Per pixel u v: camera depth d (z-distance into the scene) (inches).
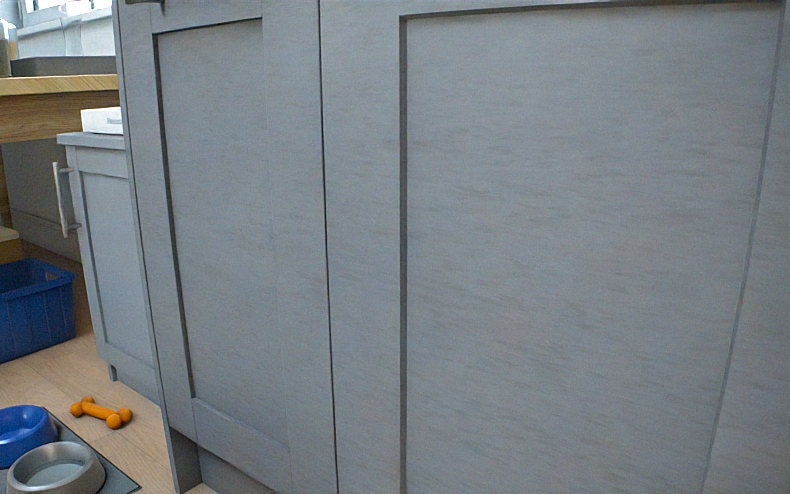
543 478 21.28
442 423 23.70
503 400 21.59
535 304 19.85
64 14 81.89
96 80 56.37
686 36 15.01
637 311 17.69
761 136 14.48
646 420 18.29
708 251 15.99
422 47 20.15
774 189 14.35
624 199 17.15
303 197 25.31
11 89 50.22
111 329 52.71
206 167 29.68
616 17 16.00
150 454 45.35
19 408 47.39
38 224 103.67
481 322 21.39
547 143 18.23
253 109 26.46
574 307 18.98
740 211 15.23
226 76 27.10
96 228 49.81
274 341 29.53
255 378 31.40
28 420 47.61
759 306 15.21
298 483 30.83
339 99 22.64
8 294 58.61
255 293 29.56
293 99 24.32
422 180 21.51
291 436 30.13
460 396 22.80
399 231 22.37
